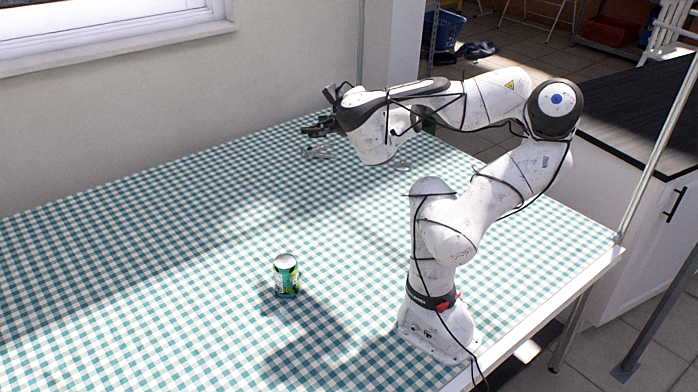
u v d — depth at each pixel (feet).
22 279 4.637
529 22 18.753
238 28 6.323
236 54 6.476
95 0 5.530
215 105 6.637
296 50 7.027
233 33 6.313
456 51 15.740
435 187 3.729
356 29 7.524
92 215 5.404
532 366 6.701
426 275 3.830
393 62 8.353
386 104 3.611
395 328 4.260
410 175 6.150
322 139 6.818
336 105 4.280
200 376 3.856
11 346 4.050
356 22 7.461
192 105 6.429
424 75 10.247
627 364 6.562
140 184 5.884
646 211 5.716
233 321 4.287
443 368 3.954
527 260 4.970
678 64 7.815
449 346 3.957
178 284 4.619
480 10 19.276
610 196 6.069
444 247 3.358
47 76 5.247
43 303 4.412
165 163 6.258
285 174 6.113
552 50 16.400
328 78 7.634
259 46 6.631
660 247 6.394
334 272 4.781
